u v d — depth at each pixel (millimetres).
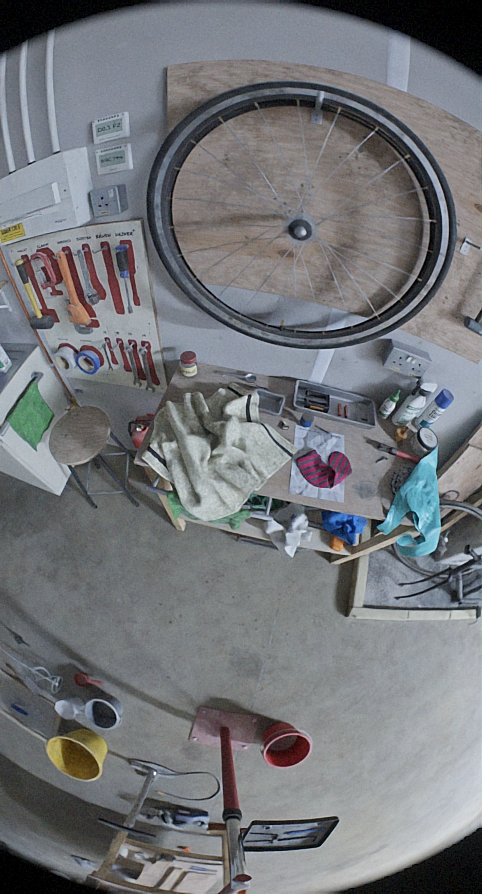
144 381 1163
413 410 817
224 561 1520
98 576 1440
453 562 1385
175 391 949
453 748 667
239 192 462
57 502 1650
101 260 680
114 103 245
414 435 847
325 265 577
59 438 1172
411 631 1262
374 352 773
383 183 341
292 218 395
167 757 896
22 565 1421
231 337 887
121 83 188
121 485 1441
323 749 910
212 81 199
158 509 1662
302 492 776
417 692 1033
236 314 674
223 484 769
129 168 422
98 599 1373
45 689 1037
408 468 814
